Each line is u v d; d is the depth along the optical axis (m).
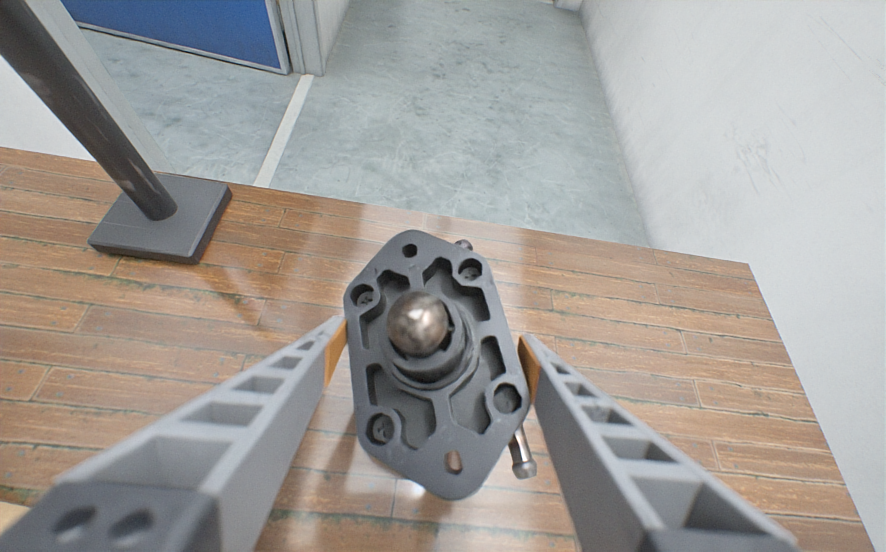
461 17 2.219
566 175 1.616
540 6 2.457
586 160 1.690
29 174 0.239
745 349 0.251
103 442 0.172
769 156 1.017
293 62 1.667
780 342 0.258
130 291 0.210
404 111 1.681
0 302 0.197
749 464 0.210
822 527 0.199
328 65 1.776
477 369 0.126
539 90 1.933
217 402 0.074
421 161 1.529
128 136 0.606
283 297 0.221
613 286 0.262
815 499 0.206
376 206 0.268
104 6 1.542
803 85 0.950
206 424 0.066
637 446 0.077
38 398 0.177
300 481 0.175
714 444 0.213
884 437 0.713
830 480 0.213
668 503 0.067
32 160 0.245
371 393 0.120
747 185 1.073
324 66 1.708
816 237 0.875
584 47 2.250
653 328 0.249
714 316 0.261
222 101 1.540
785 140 0.979
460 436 0.107
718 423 0.220
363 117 1.618
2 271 0.205
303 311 0.219
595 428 0.078
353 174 1.436
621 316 0.250
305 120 1.554
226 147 1.412
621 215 1.537
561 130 1.780
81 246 0.219
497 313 0.122
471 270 0.138
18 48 0.132
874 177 0.780
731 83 1.175
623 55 1.847
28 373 0.181
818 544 0.194
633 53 1.759
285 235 0.244
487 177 1.537
